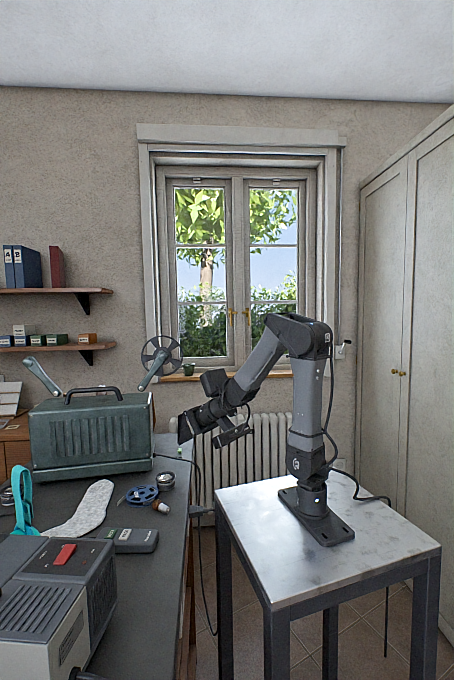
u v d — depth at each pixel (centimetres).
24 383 187.3
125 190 182.2
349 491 76.2
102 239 183.6
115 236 184.0
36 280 174.1
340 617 141.7
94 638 40.3
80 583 38.7
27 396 188.1
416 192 142.9
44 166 177.3
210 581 161.9
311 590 49.7
